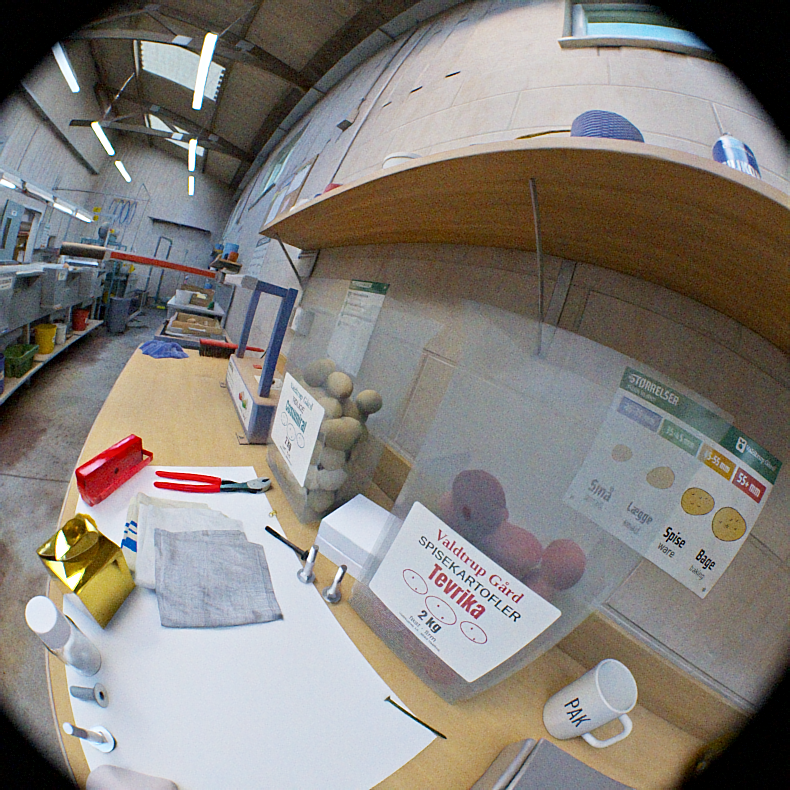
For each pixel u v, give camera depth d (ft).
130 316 13.832
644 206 0.420
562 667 0.710
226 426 1.844
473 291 1.499
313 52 4.073
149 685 0.293
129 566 0.569
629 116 0.517
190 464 1.302
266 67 4.220
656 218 0.423
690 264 0.456
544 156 0.503
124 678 0.259
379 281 2.149
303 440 1.240
